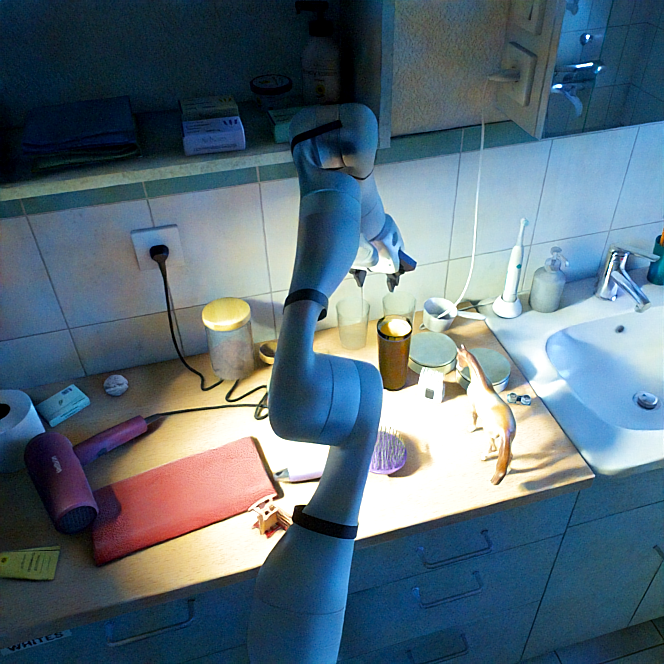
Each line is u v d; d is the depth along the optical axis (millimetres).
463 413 1257
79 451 1132
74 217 1139
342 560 625
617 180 1432
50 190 894
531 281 1549
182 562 1026
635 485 1257
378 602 1258
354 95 1067
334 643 624
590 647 1778
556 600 1490
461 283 1490
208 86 1074
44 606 976
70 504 1025
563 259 1391
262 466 1152
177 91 1065
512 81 1143
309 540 627
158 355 1374
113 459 1184
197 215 1201
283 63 1085
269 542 1050
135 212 1164
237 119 967
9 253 1146
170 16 995
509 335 1431
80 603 978
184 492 1116
